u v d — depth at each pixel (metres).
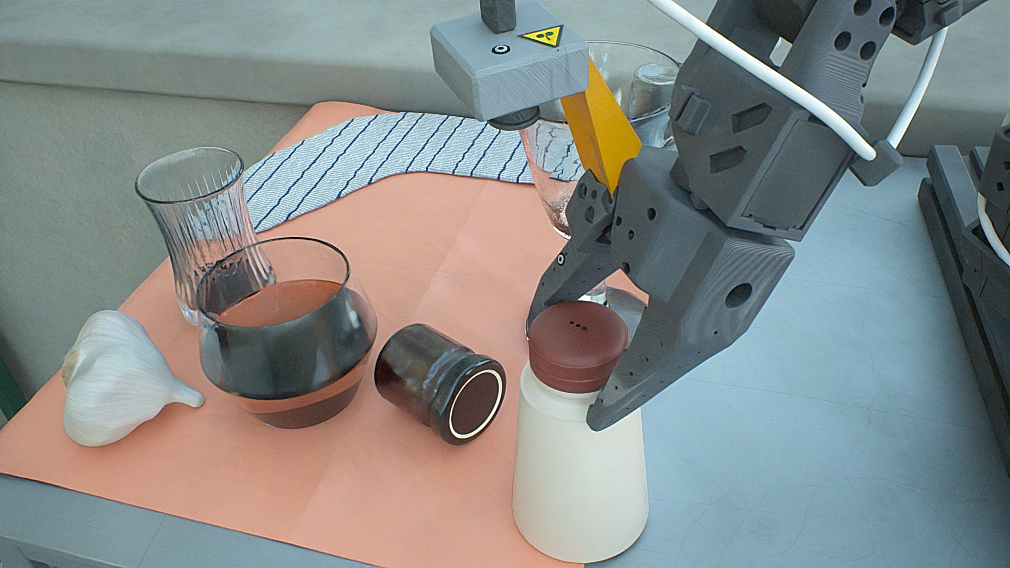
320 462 0.427
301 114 0.774
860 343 0.472
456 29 0.256
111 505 0.417
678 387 0.455
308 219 0.599
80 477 0.430
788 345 0.474
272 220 0.591
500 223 0.581
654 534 0.386
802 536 0.380
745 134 0.251
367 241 0.574
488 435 0.436
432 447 0.432
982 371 0.437
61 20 0.811
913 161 0.611
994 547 0.370
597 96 0.262
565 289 0.341
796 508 0.392
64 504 0.419
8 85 0.854
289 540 0.393
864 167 0.248
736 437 0.426
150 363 0.433
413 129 0.684
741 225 0.254
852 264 0.526
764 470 0.409
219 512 0.409
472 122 0.687
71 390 0.414
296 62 0.718
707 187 0.263
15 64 0.807
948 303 0.493
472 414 0.423
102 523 0.409
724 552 0.376
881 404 0.437
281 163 0.644
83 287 1.020
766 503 0.395
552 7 0.760
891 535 0.378
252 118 0.793
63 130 0.870
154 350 0.442
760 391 0.449
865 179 0.248
